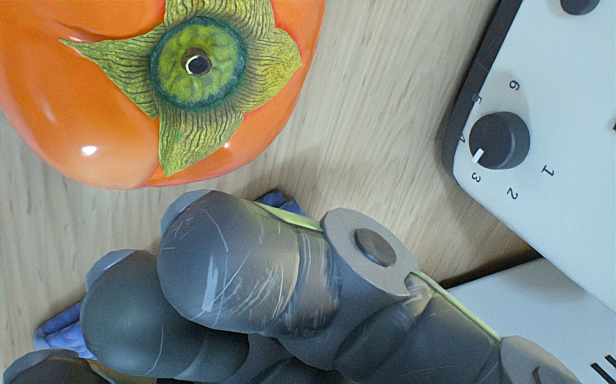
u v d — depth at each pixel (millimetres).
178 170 121
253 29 108
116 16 94
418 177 274
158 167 121
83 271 197
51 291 195
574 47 190
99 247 194
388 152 248
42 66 98
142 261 64
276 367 69
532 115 207
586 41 186
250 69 117
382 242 64
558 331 338
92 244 191
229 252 51
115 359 60
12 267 180
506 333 326
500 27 214
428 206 297
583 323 350
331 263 57
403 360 56
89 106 102
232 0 101
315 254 56
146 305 60
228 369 68
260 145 133
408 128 244
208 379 68
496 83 219
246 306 52
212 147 121
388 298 57
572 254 207
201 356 64
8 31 96
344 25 189
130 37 97
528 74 206
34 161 160
